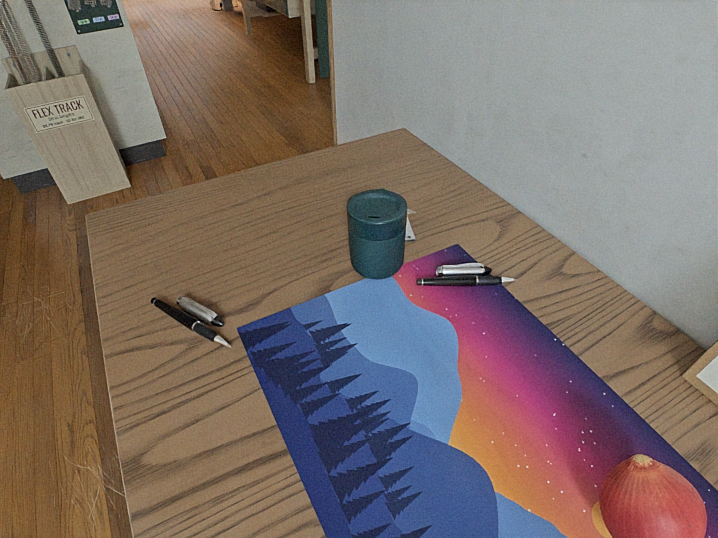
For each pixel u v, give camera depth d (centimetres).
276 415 40.8
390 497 35.4
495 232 60.8
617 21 43.6
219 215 64.1
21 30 166.5
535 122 58.2
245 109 272.5
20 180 201.3
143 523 34.0
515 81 58.6
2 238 180.5
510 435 39.1
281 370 44.4
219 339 46.4
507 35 56.9
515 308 50.3
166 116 267.1
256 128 252.5
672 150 43.5
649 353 45.7
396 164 74.4
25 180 202.4
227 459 37.9
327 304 50.9
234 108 273.9
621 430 39.2
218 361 45.4
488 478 36.4
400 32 77.4
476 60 63.6
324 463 37.5
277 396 42.2
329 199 66.8
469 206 65.4
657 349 46.0
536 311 50.2
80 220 189.1
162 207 65.7
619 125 47.7
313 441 38.9
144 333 48.1
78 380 129.7
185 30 413.9
